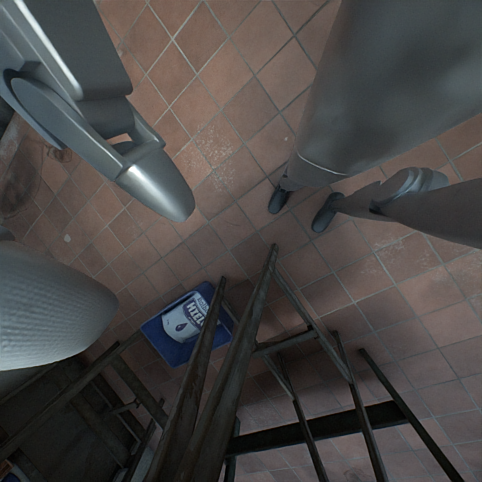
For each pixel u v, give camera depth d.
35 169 0.907
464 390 0.670
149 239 0.843
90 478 0.956
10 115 0.856
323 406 0.830
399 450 0.790
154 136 0.058
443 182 0.241
